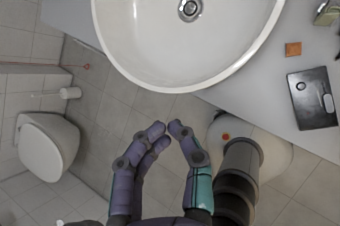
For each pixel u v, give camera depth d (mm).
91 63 1619
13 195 1543
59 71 1666
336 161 428
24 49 1472
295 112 424
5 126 1427
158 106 1428
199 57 486
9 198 1511
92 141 1762
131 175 118
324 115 401
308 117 413
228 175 656
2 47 1348
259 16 408
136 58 513
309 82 402
